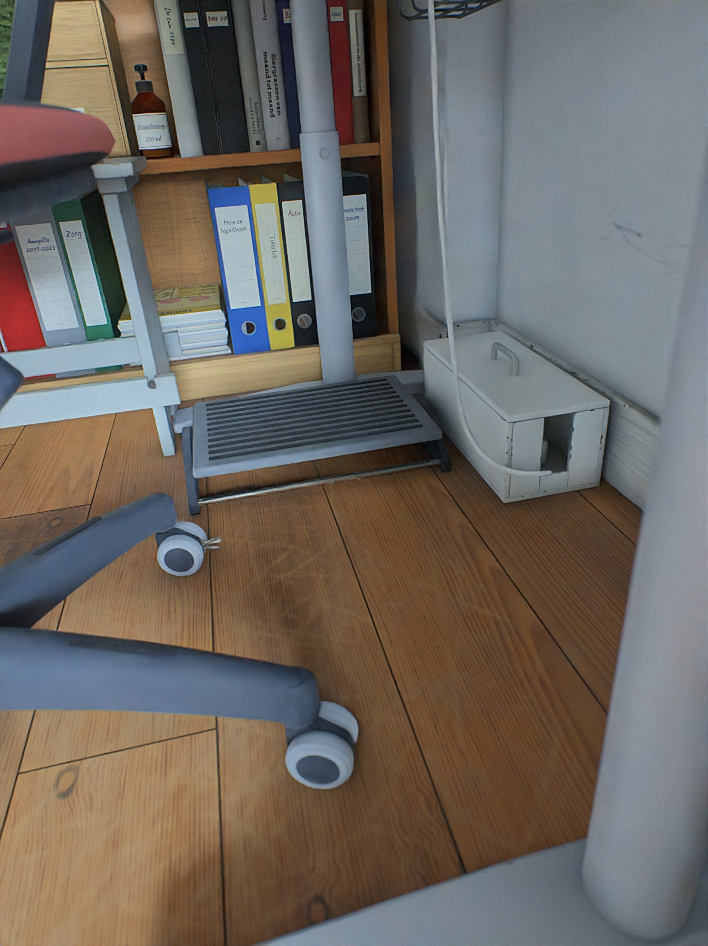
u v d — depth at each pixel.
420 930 0.391
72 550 0.637
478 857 0.481
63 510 0.974
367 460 1.055
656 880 0.347
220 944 0.440
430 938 0.386
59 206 1.144
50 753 0.587
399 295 1.551
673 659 0.280
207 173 1.428
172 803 0.535
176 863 0.491
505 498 0.909
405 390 1.105
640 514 0.867
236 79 1.137
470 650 0.667
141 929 0.452
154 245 1.469
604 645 0.661
